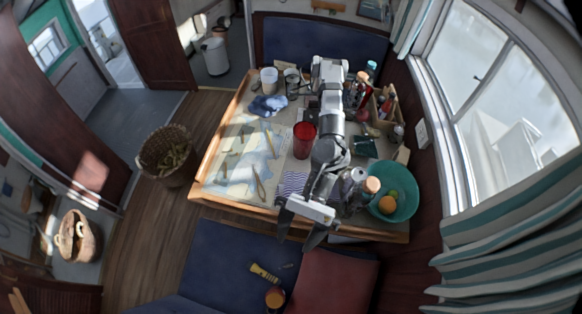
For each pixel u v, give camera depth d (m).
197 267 0.837
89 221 1.128
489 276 0.206
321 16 1.154
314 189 0.399
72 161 0.883
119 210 1.363
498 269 0.187
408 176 0.672
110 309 0.957
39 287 0.384
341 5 1.033
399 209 0.670
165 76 1.916
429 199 0.596
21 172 0.908
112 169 1.315
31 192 0.945
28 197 0.885
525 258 0.125
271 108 0.882
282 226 0.428
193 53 2.480
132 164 1.623
